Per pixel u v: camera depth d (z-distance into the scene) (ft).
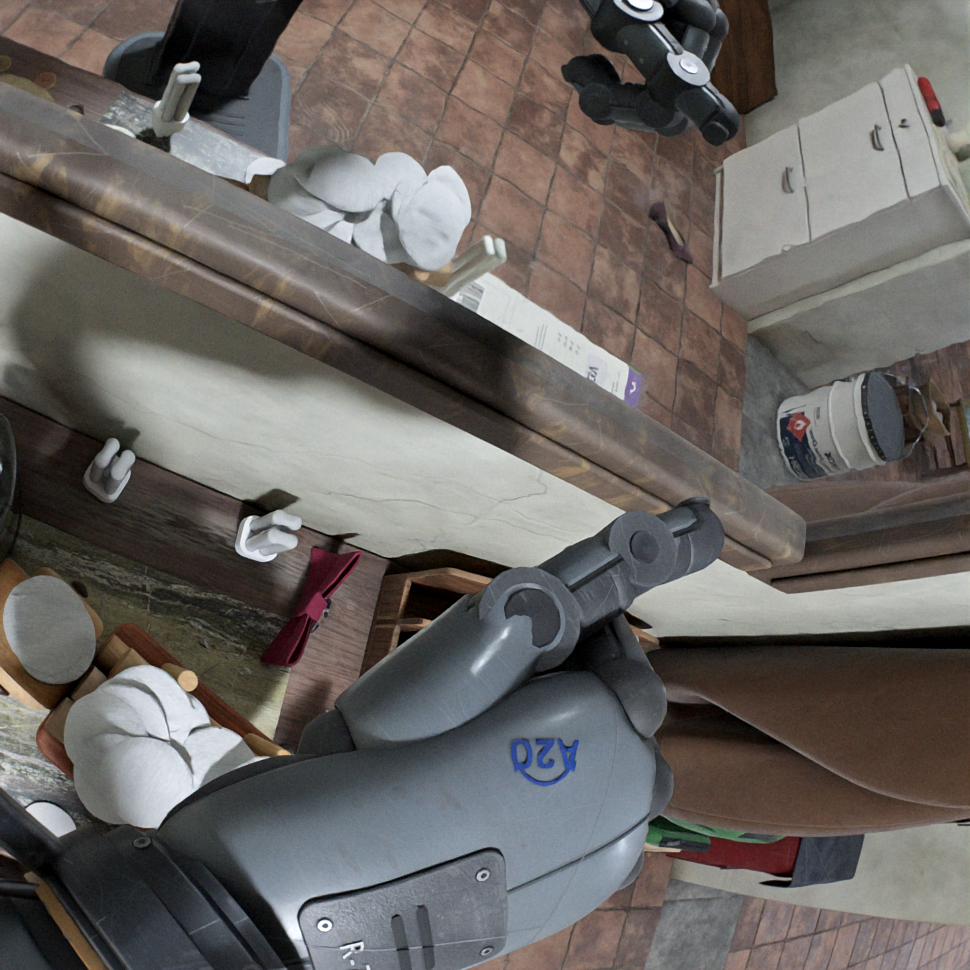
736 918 6.674
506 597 0.490
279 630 2.043
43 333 1.267
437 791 0.394
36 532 1.701
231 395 1.367
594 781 0.432
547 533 1.705
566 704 0.447
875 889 4.410
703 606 2.017
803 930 7.388
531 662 0.475
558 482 1.394
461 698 0.436
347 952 0.357
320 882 0.357
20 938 0.253
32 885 0.293
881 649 1.860
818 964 7.551
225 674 1.930
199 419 1.533
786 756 1.934
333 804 0.377
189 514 1.967
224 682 1.924
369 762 0.403
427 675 0.443
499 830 0.401
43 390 1.590
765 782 1.965
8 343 1.352
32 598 1.218
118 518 1.849
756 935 6.841
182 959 0.276
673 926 6.137
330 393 1.260
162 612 1.864
